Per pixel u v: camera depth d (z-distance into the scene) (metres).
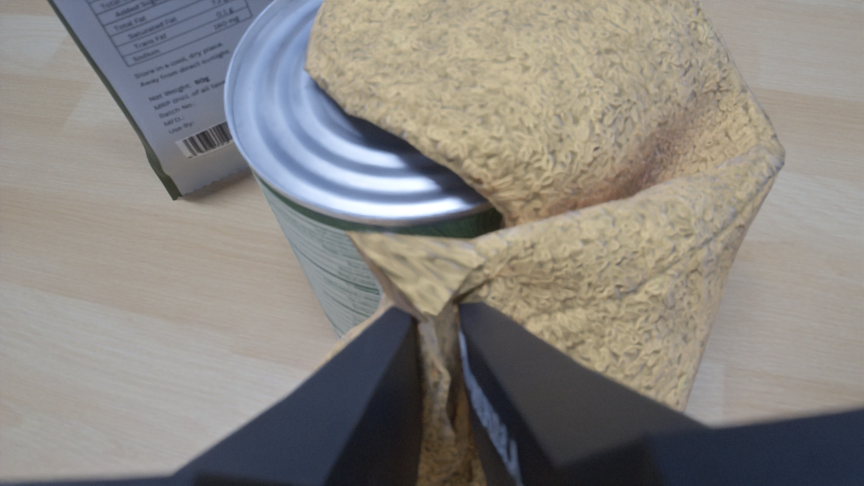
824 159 0.231
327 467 0.058
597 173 0.113
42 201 0.257
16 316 0.231
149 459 0.199
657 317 0.112
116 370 0.216
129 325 0.224
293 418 0.069
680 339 0.117
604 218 0.105
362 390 0.074
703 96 0.138
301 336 0.216
